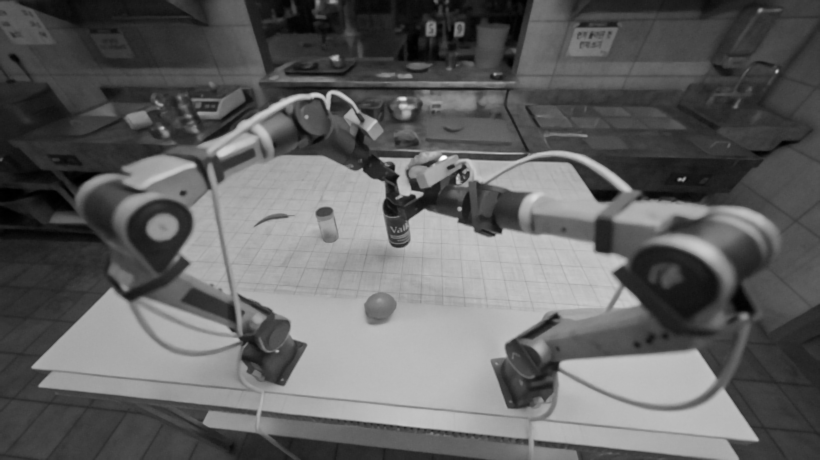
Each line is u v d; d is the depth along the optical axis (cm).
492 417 51.1
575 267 75.4
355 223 90.5
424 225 89.0
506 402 52.2
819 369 137.9
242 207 98.1
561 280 72.4
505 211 39.6
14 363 149.2
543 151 127.7
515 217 38.1
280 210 96.3
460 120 150.5
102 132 154.8
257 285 73.4
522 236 84.4
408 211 52.1
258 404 53.5
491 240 83.5
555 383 45.0
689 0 135.1
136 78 185.6
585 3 130.2
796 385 133.1
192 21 160.8
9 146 163.0
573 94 165.0
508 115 159.3
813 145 137.0
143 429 126.1
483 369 57.0
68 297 179.3
